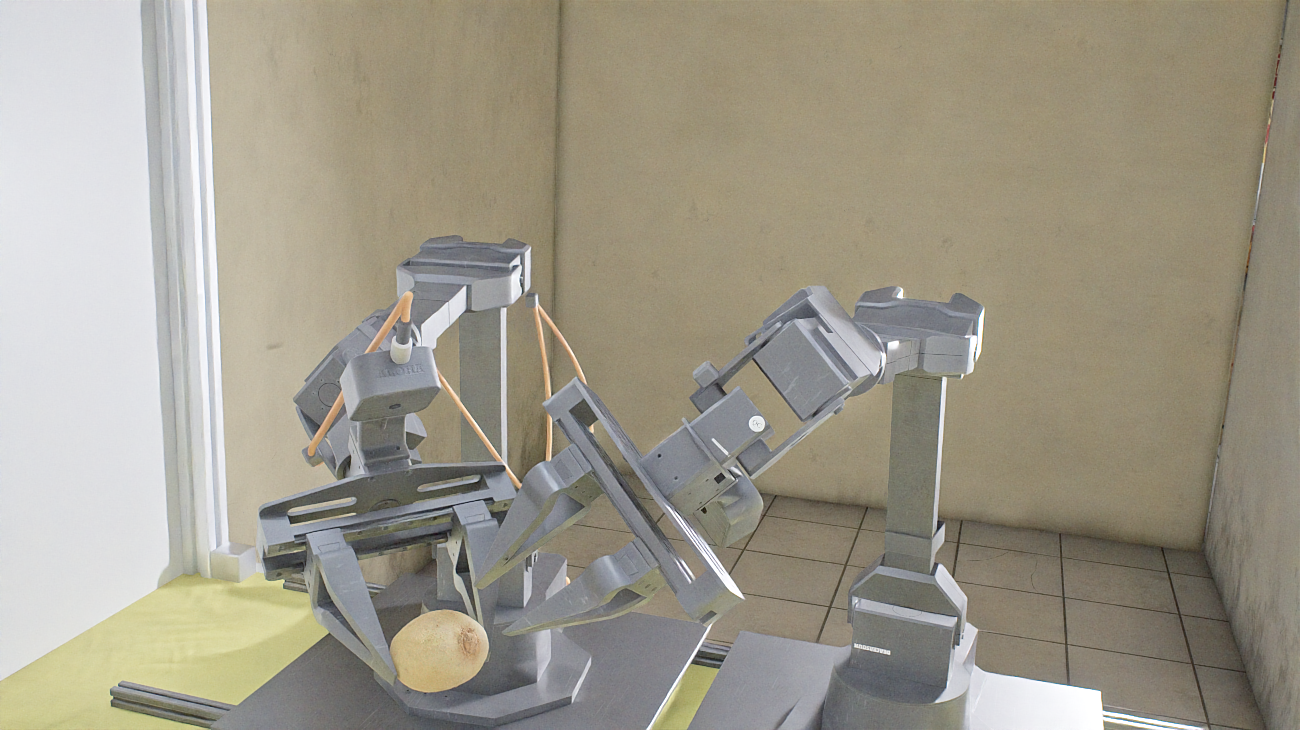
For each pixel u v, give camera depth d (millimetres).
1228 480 3532
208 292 1466
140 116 1376
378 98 2944
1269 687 2787
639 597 685
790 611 3286
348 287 2904
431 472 746
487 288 1044
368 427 728
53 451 1305
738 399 673
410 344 684
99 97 1313
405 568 3350
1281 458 2919
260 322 2574
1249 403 3358
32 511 1285
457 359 3531
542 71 3915
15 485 1259
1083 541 3851
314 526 711
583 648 1333
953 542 3806
